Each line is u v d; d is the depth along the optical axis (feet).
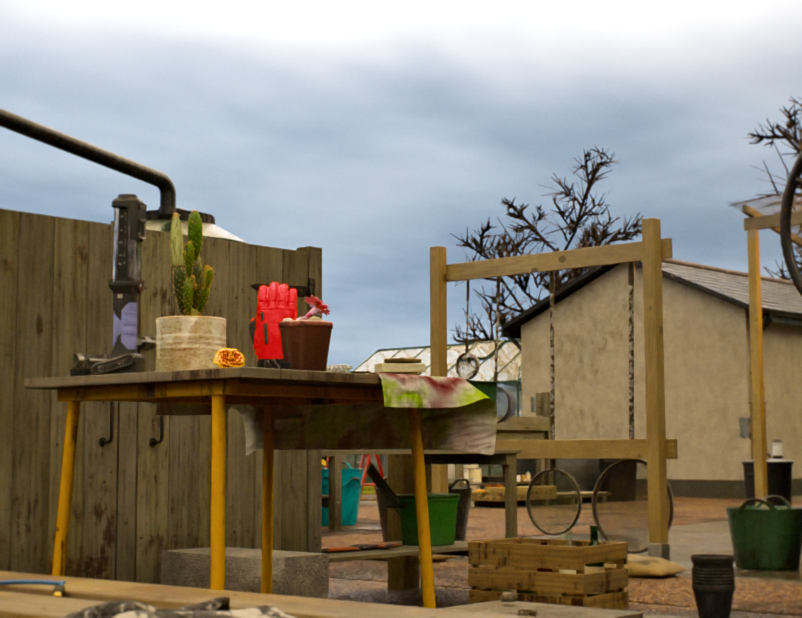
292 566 11.767
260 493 13.695
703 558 15.630
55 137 17.693
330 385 8.441
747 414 54.768
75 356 12.202
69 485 8.602
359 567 22.982
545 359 61.550
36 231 12.012
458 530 26.252
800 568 22.531
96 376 8.258
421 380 8.595
